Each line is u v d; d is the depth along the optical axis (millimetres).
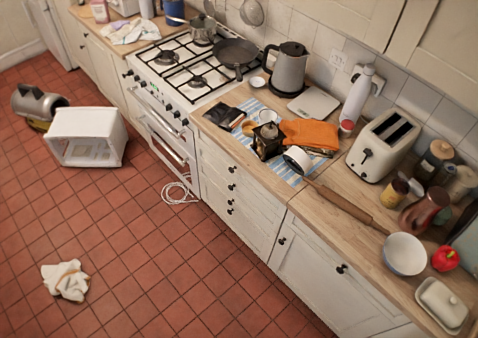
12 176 2229
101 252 1939
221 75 1585
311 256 1299
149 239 2006
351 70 1341
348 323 1409
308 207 1146
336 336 1712
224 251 1983
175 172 2138
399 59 821
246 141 1310
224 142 1304
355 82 1230
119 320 1714
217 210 1913
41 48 3103
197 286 1851
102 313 1729
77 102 2697
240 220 1728
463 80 716
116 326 1694
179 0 1680
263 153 1212
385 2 757
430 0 669
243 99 1457
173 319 1736
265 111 1303
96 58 2144
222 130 1342
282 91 1457
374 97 1329
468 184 1077
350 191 1193
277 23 1505
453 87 746
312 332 1723
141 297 1796
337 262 1177
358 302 1224
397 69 1171
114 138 2122
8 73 2929
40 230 1997
